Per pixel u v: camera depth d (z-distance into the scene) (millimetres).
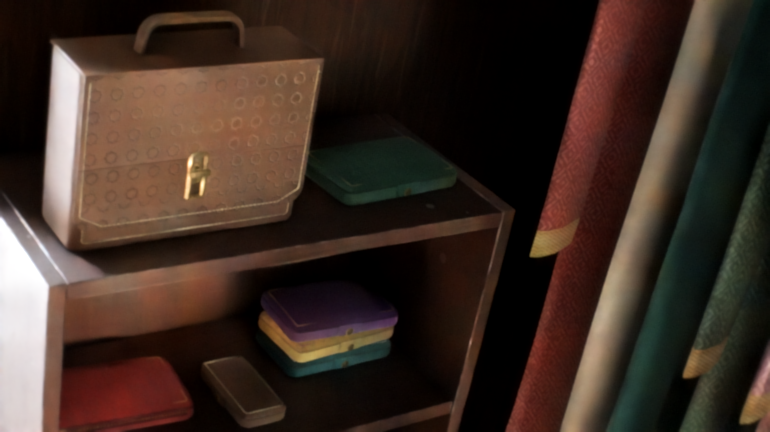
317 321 1578
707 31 1364
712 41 1380
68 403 1414
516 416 1692
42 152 1398
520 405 1685
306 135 1308
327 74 1595
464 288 1561
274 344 1611
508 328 2072
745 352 1408
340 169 1440
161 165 1221
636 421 1532
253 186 1300
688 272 1438
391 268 1685
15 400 1297
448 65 1706
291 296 1616
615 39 1414
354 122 1632
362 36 1597
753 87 1337
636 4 1409
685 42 1363
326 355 1599
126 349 1576
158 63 1179
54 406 1235
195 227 1289
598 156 1520
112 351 1566
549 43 1797
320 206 1407
